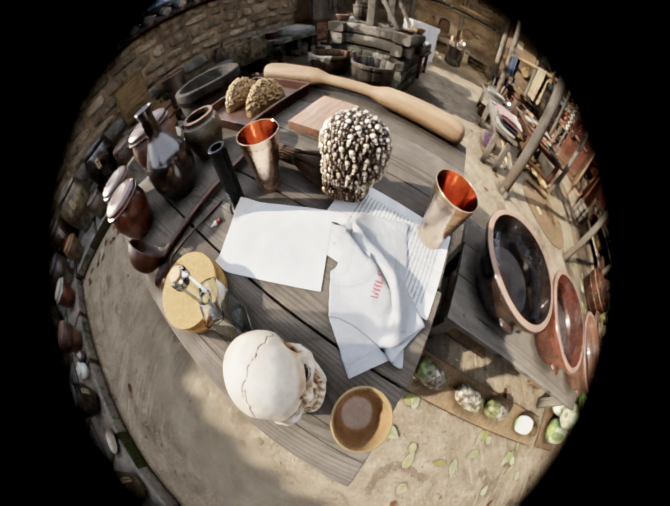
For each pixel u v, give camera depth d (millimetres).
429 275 346
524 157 958
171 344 824
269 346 196
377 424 230
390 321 307
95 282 926
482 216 1183
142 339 812
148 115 241
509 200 1287
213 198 421
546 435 454
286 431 246
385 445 679
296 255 360
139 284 949
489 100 1435
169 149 317
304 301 329
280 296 332
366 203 409
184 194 416
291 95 560
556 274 445
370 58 1480
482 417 670
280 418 175
